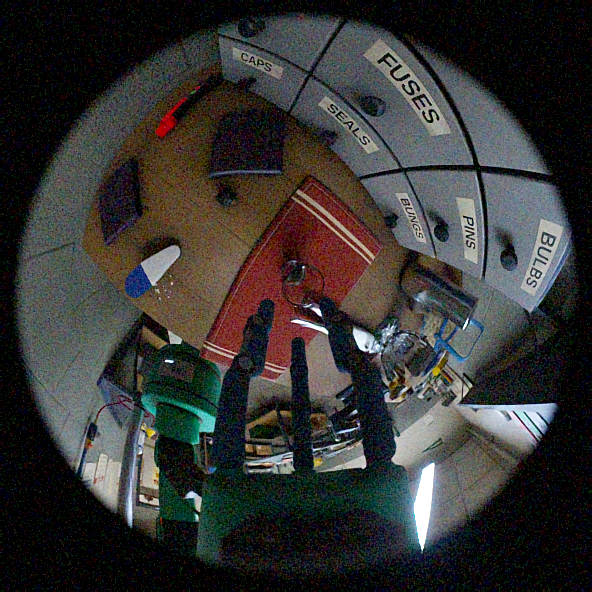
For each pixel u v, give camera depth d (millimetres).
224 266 212
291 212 201
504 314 166
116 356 479
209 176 138
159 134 70
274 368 317
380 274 293
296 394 121
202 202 163
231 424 52
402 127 56
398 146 82
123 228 115
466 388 671
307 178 184
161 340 917
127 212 106
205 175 146
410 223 180
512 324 131
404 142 72
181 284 201
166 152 101
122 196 90
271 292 246
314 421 2089
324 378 394
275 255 223
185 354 482
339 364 93
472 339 420
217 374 568
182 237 175
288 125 136
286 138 148
